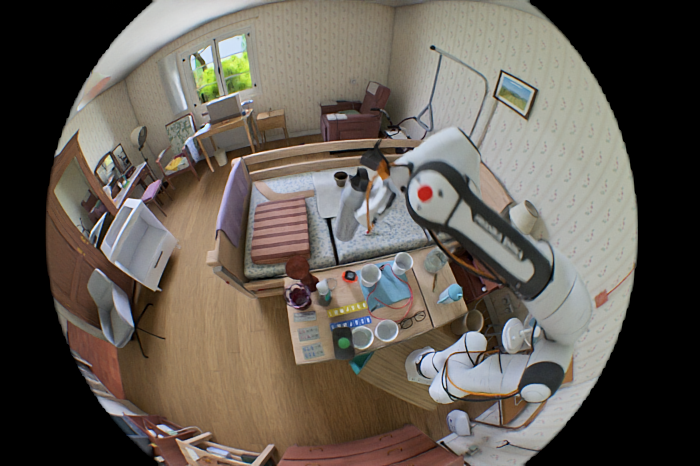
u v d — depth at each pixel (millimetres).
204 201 2118
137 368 703
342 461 460
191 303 1352
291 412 920
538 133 622
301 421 877
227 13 803
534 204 830
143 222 1382
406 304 749
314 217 1293
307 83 2268
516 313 1008
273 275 1137
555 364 79
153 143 1979
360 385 1087
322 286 623
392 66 2106
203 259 1637
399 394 578
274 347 1237
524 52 327
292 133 2954
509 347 768
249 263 1078
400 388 596
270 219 1176
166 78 1147
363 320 696
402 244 1190
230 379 1015
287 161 2571
